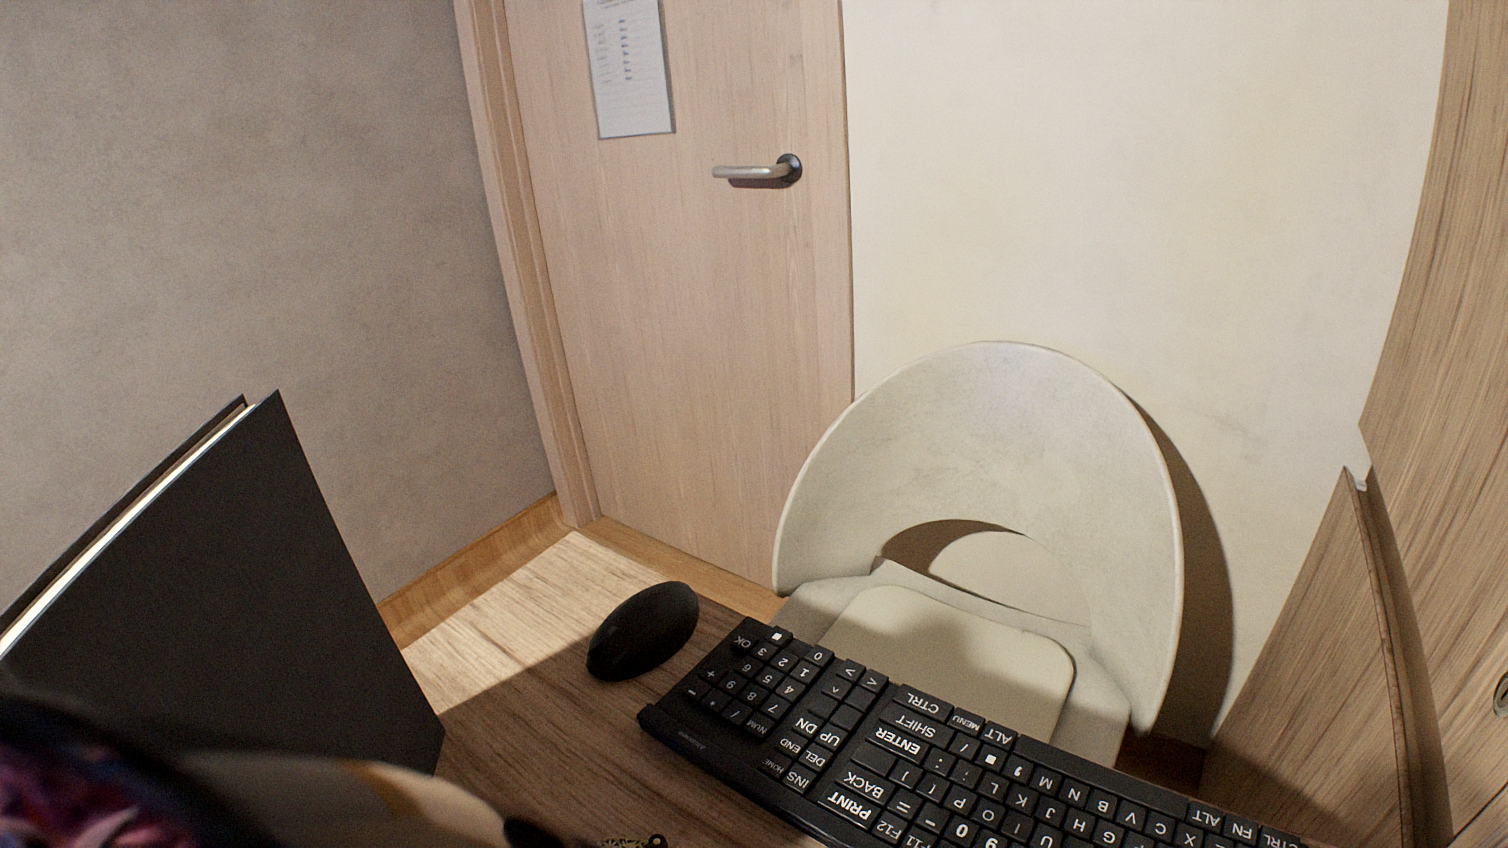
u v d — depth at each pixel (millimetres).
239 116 983
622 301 1481
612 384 1644
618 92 1207
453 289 1493
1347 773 406
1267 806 562
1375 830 323
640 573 591
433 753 407
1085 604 1001
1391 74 471
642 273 1401
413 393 1467
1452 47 402
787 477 1407
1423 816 307
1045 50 693
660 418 1584
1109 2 622
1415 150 487
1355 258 575
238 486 258
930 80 796
